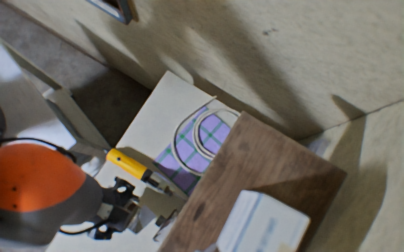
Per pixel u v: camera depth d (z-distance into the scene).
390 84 0.575
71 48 1.994
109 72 1.976
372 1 0.436
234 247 0.418
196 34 0.840
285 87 0.823
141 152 1.035
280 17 0.579
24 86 1.107
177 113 1.056
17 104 1.097
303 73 0.710
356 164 0.619
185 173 1.023
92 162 1.676
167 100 1.062
